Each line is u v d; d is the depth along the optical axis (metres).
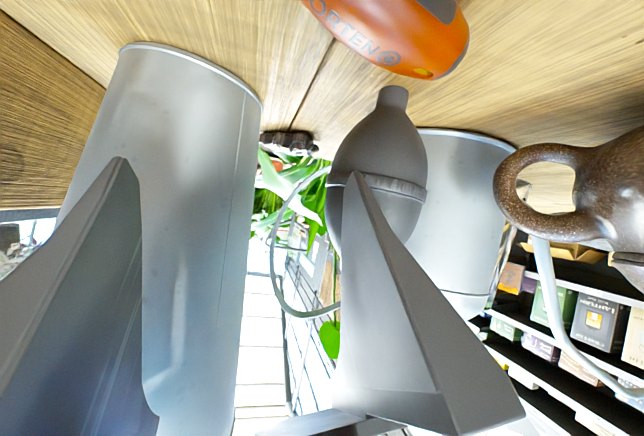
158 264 0.128
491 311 1.920
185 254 0.135
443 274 0.165
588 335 1.425
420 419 0.060
